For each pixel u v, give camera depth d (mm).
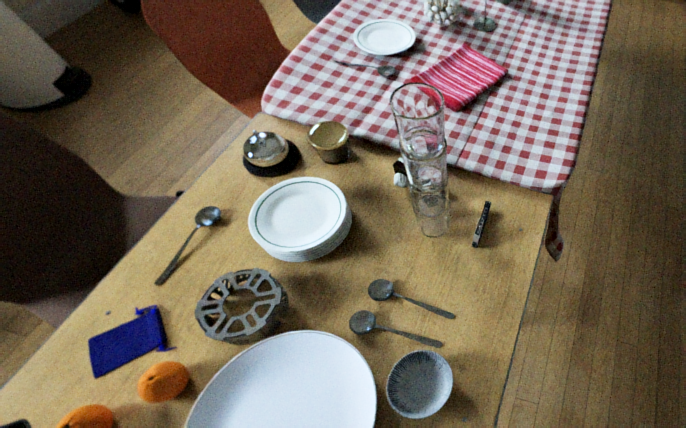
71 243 947
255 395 593
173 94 1805
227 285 666
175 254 699
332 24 1077
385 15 1150
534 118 1003
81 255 951
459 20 1190
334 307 686
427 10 1124
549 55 1155
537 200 869
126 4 2005
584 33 1227
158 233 715
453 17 1118
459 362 665
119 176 1548
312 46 1019
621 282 1595
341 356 630
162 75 1857
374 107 945
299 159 843
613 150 1991
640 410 1342
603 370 1397
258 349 613
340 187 819
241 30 1264
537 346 1411
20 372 576
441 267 754
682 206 1854
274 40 1383
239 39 1263
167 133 1686
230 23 1226
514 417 1278
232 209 760
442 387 632
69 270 929
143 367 600
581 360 1406
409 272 740
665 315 1543
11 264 854
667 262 1676
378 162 867
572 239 1674
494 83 1045
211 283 680
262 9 1320
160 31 1045
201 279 682
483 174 875
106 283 657
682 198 1881
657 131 2112
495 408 635
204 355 620
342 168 845
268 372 611
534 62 1128
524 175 880
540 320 1465
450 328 694
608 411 1326
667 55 2511
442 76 1027
